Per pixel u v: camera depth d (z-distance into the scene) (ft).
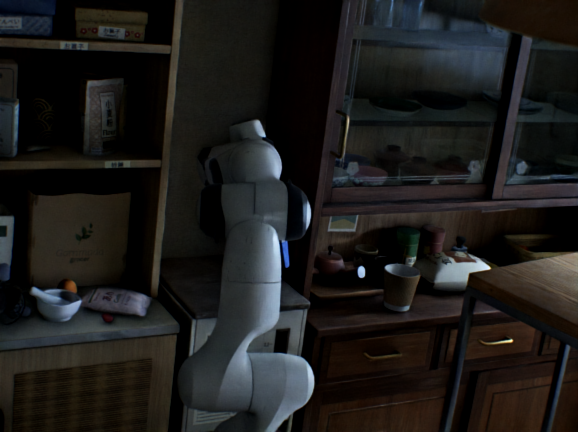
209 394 5.908
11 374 7.462
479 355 9.643
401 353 9.166
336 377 8.915
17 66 7.786
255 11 8.928
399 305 9.167
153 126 8.137
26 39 7.204
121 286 8.544
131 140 8.463
